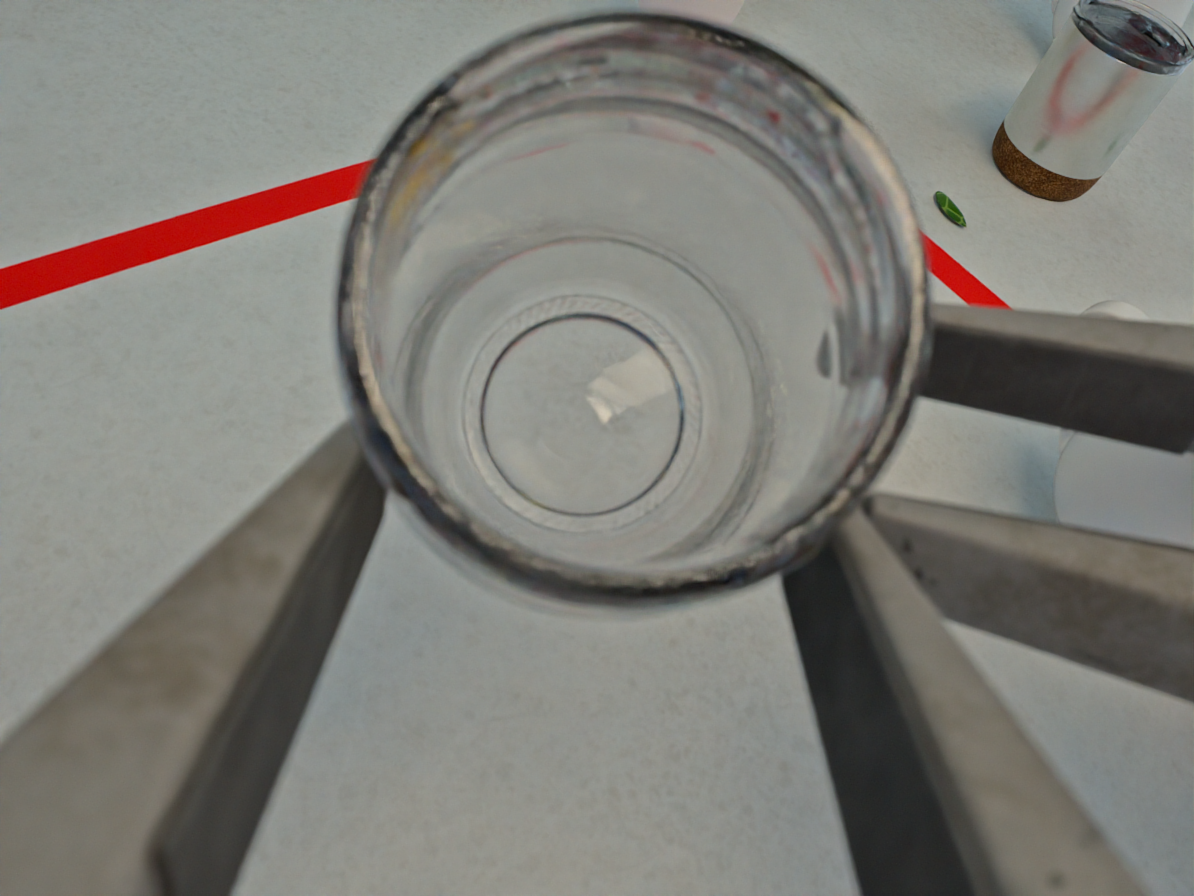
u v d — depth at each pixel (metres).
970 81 0.658
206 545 0.344
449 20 0.571
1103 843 0.068
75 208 0.424
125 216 0.428
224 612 0.074
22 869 0.051
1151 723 0.381
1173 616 0.116
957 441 0.451
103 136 0.455
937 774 0.073
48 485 0.344
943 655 0.087
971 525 0.120
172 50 0.503
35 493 0.342
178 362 0.387
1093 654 0.124
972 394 0.164
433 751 0.317
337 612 0.096
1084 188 0.580
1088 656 0.125
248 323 0.406
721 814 0.325
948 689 0.082
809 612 0.108
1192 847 0.352
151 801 0.057
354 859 0.293
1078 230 0.577
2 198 0.419
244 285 0.418
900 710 0.080
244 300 0.413
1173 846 0.351
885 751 0.081
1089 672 0.389
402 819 0.303
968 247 0.543
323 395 0.392
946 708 0.079
